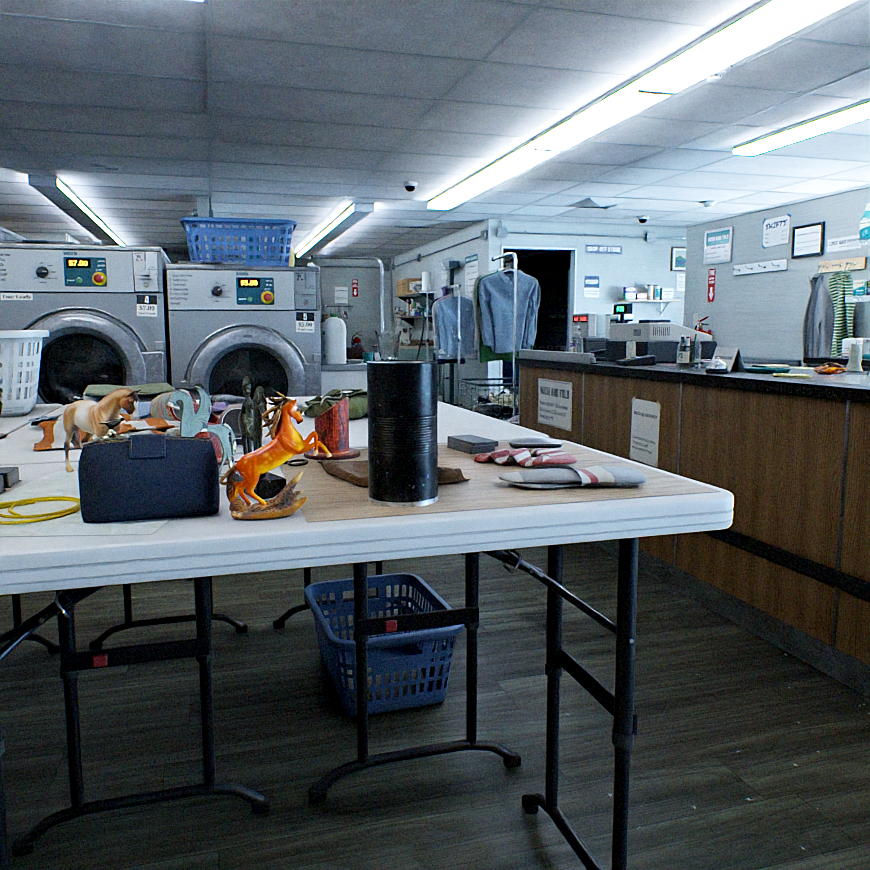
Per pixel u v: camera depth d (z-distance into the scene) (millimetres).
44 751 1923
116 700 2186
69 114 4261
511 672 2353
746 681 2285
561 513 1003
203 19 2972
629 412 3375
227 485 956
